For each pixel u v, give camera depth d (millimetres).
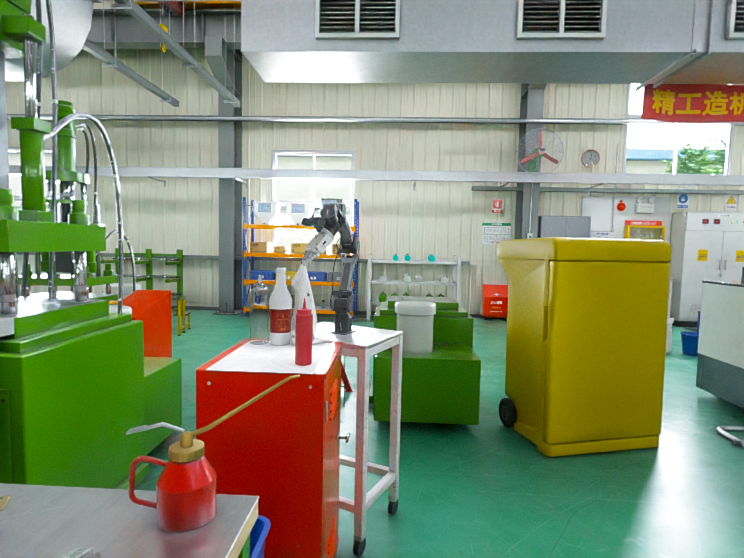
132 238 8535
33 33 1900
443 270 8288
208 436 1375
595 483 2471
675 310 7810
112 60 5730
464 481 2462
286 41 3545
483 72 3888
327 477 1476
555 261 2690
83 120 8414
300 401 1353
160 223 8487
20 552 611
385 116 8139
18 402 1643
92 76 8349
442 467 2613
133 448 2360
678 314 7725
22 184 1934
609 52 3443
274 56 3650
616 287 2785
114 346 2175
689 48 3402
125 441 2286
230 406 1365
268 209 7810
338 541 1835
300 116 8049
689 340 5580
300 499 1375
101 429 2092
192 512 661
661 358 2892
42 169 1964
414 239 8273
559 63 3666
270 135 8266
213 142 8327
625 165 8007
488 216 8177
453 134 8103
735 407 3743
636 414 2874
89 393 2002
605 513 2190
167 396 2771
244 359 1488
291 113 8218
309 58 3674
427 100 8067
